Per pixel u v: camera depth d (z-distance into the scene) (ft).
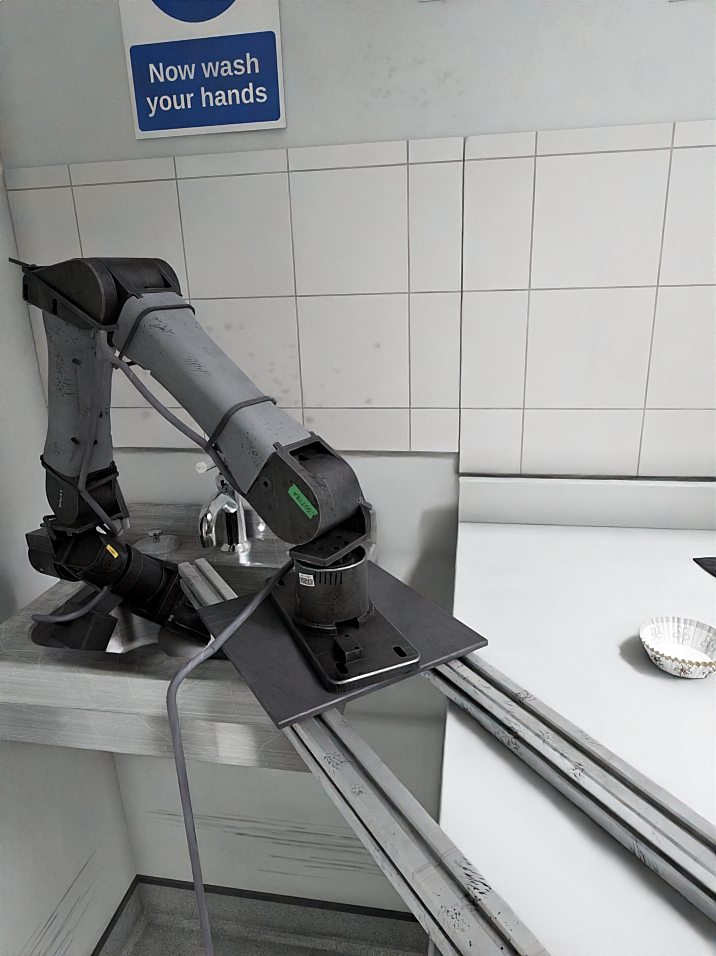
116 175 2.707
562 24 2.288
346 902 3.841
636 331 2.549
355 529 1.781
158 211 2.724
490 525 2.767
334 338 2.766
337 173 2.556
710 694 1.628
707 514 2.614
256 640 1.723
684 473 2.690
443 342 2.692
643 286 2.493
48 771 3.193
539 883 1.140
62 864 3.319
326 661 1.562
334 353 2.786
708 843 1.106
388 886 3.741
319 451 1.749
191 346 1.757
